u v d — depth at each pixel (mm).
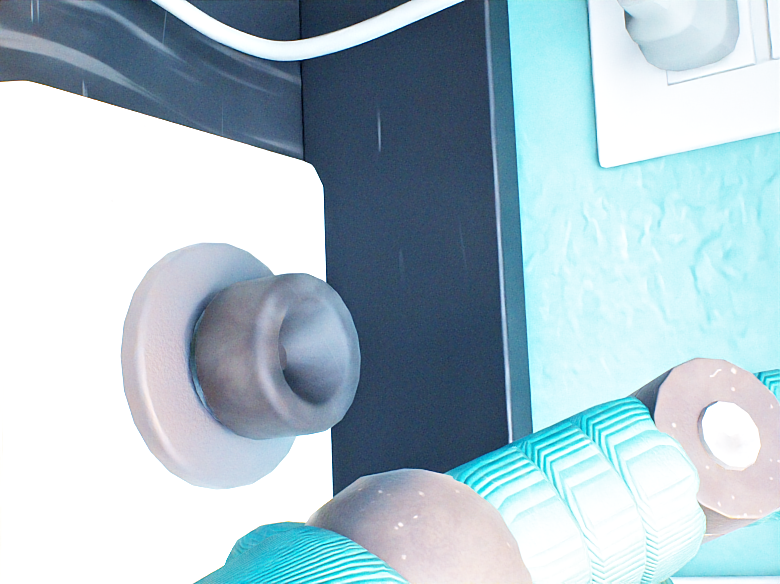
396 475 117
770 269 429
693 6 418
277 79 527
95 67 451
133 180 313
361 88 518
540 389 474
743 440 130
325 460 355
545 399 473
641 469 123
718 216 442
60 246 292
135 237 311
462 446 470
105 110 311
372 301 502
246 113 509
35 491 279
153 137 320
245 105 509
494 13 490
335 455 504
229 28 454
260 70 519
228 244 327
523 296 478
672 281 449
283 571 105
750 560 421
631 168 464
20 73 424
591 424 126
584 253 471
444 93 494
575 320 469
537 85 491
